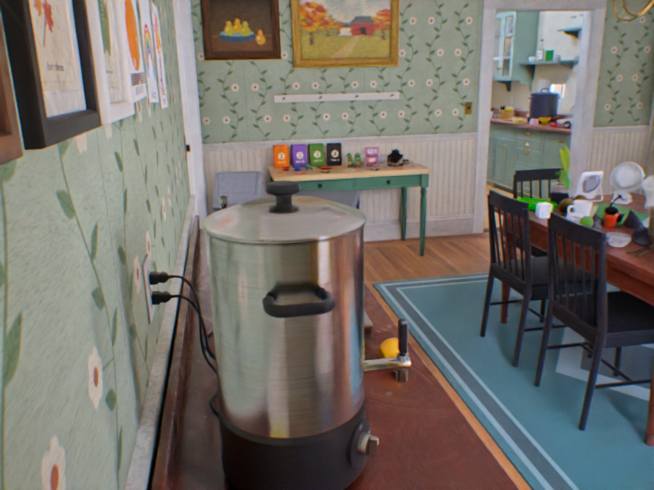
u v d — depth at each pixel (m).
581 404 2.600
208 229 0.691
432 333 3.359
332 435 0.736
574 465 2.195
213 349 1.215
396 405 0.991
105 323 0.680
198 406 1.002
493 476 0.809
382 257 4.834
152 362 1.037
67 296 0.530
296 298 0.666
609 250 2.395
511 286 2.994
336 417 0.735
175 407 0.898
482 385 2.780
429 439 0.895
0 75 0.365
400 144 5.141
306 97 4.855
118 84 0.879
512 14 7.341
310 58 4.780
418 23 4.876
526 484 2.108
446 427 0.925
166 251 1.415
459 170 5.317
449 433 0.909
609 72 5.331
